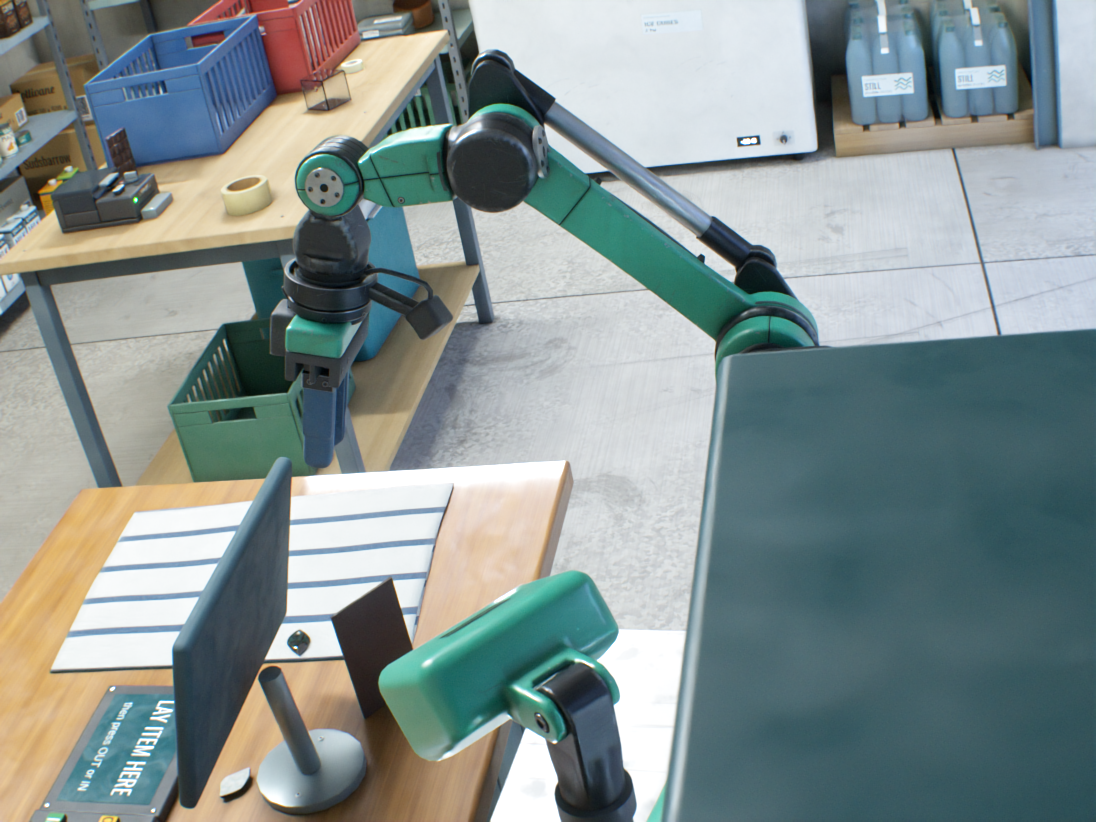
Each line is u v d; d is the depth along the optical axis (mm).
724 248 872
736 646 248
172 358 4359
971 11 4575
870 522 272
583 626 602
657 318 4016
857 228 4312
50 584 1589
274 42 3461
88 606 1531
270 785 1229
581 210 839
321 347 854
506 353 3990
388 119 3268
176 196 2992
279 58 3482
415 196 825
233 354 3530
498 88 834
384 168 820
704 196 4727
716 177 4856
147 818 1205
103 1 5047
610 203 834
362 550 1540
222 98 3198
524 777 1153
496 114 807
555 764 590
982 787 209
